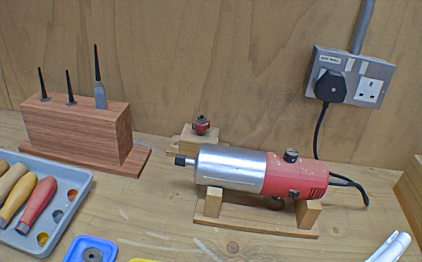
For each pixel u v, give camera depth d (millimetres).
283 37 430
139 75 506
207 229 383
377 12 378
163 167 490
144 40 467
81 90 543
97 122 413
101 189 426
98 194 416
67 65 515
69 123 424
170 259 334
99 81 407
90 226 362
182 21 440
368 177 507
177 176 473
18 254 299
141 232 366
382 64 386
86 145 444
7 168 409
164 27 450
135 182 450
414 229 380
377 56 416
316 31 415
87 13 451
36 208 346
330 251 357
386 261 303
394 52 406
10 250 301
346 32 406
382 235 381
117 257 326
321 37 418
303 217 363
